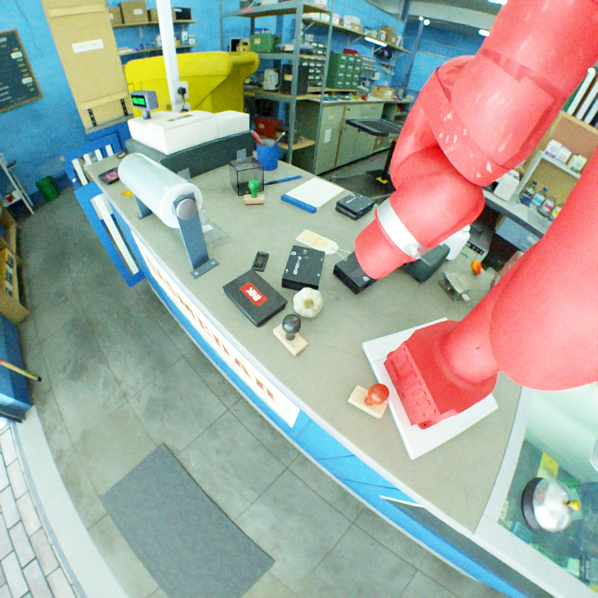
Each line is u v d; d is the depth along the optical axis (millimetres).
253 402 1028
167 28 636
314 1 1380
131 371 1186
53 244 1779
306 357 371
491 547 193
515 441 285
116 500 773
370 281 452
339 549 757
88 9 781
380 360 362
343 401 331
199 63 998
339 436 303
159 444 979
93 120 1218
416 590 621
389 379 343
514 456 270
